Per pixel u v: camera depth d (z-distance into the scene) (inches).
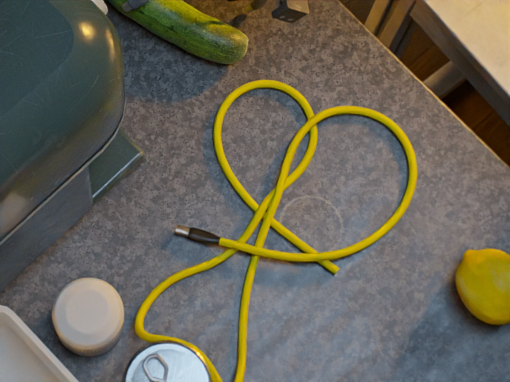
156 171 47.73
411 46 87.40
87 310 43.63
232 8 49.85
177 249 46.81
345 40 49.48
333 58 49.24
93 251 46.75
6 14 36.52
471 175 47.83
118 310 43.77
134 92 48.71
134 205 47.31
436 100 48.75
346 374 45.46
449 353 45.74
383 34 54.31
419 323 46.06
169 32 48.22
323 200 47.46
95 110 37.13
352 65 49.16
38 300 46.16
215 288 46.37
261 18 49.73
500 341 45.90
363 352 45.71
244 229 47.07
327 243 46.94
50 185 39.16
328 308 46.19
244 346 45.45
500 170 47.90
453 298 46.36
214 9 49.83
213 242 46.47
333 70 49.09
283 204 47.39
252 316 46.07
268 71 49.04
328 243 46.95
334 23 49.70
